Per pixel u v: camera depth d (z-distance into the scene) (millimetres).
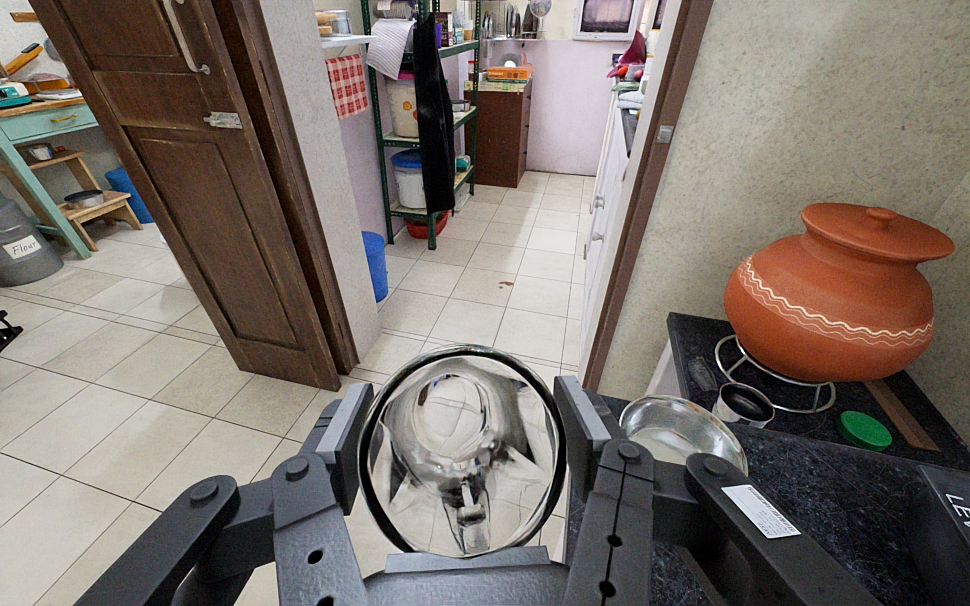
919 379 693
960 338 635
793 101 674
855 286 513
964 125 633
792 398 669
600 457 99
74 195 2267
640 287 976
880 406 653
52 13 809
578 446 109
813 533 283
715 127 729
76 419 1350
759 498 80
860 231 520
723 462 90
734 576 83
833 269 531
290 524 71
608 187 1574
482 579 66
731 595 80
